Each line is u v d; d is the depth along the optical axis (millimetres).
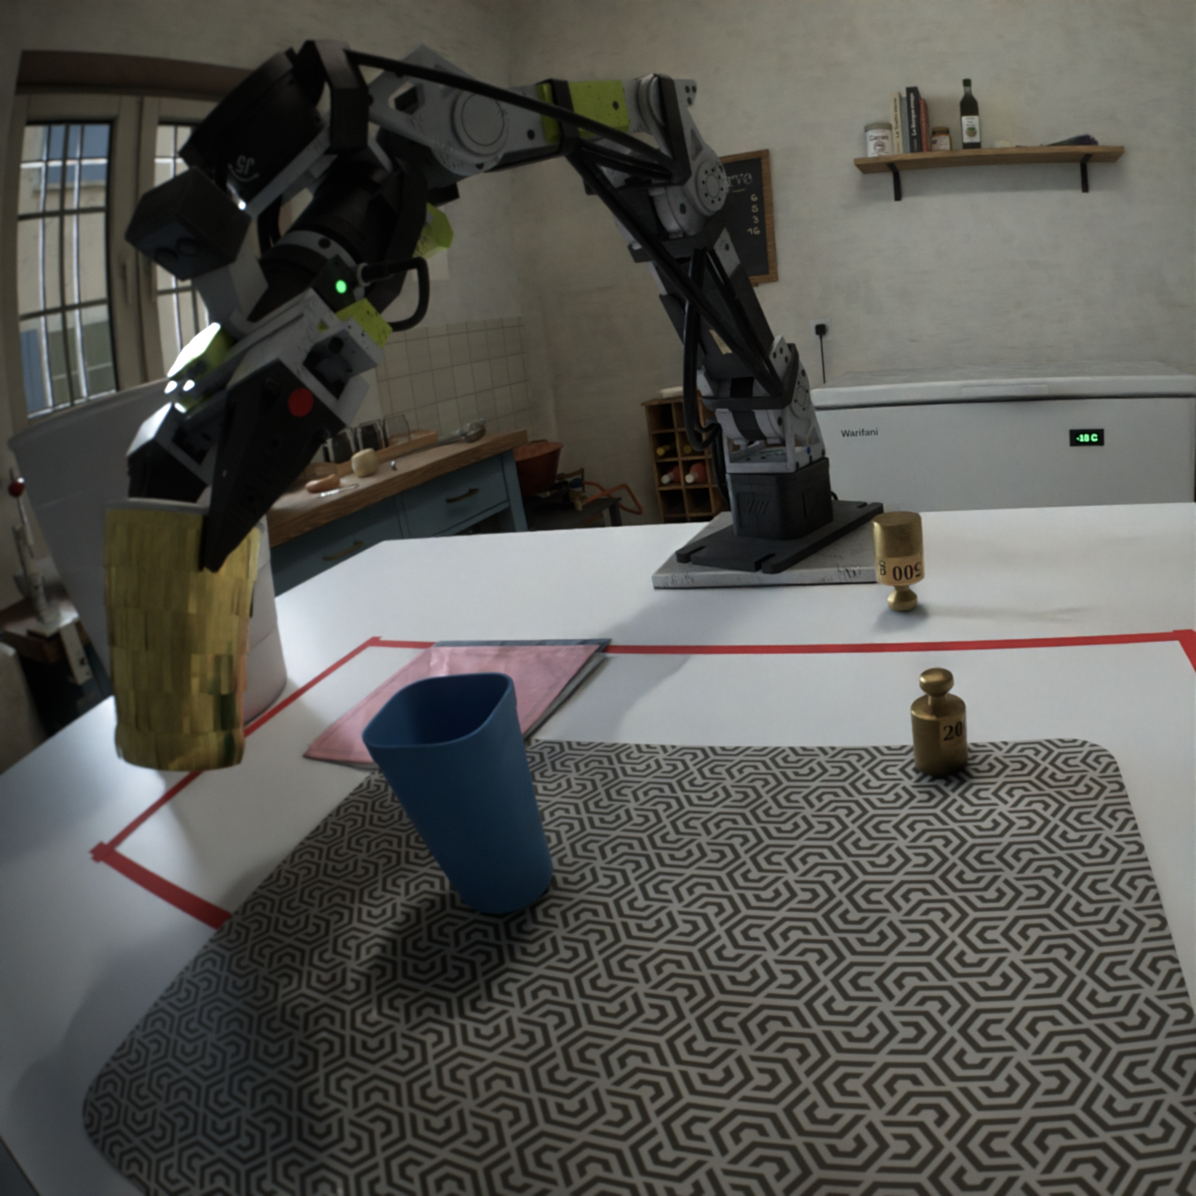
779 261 2643
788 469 704
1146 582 623
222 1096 141
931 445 2137
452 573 772
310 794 352
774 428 685
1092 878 297
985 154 2273
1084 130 2381
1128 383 2019
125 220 996
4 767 451
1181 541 719
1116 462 2099
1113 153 2245
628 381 2844
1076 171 2435
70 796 287
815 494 743
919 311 2660
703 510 2739
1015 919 278
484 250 2488
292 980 212
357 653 559
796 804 363
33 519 763
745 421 685
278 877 273
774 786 379
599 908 287
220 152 186
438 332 2256
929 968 256
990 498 2170
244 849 290
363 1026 200
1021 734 417
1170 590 602
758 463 711
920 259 2597
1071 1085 199
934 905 290
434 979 234
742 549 702
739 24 2342
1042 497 2154
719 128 2489
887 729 433
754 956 264
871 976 254
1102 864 305
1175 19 2191
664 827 345
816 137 2477
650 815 354
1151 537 737
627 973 252
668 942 270
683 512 2733
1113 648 511
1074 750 393
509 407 2731
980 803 356
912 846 328
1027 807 350
